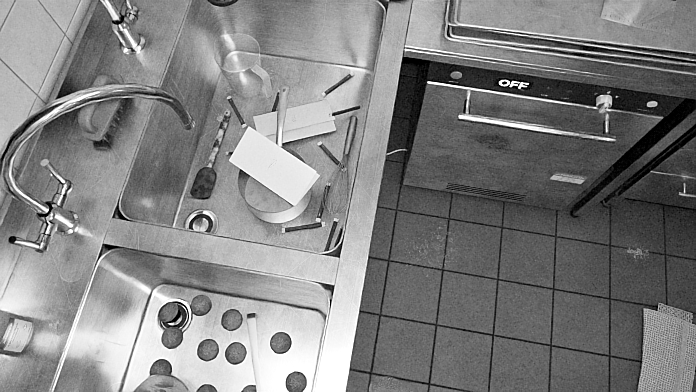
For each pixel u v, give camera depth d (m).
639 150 1.528
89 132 1.105
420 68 2.186
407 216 2.027
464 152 1.681
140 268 1.184
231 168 1.427
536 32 1.141
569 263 1.954
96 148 1.141
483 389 1.801
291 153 1.364
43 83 1.074
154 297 1.304
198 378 1.235
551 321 1.881
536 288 1.922
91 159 1.131
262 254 1.052
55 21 1.079
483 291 1.920
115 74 1.166
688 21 1.170
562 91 1.297
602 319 1.880
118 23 1.154
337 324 1.002
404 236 1.998
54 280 1.038
